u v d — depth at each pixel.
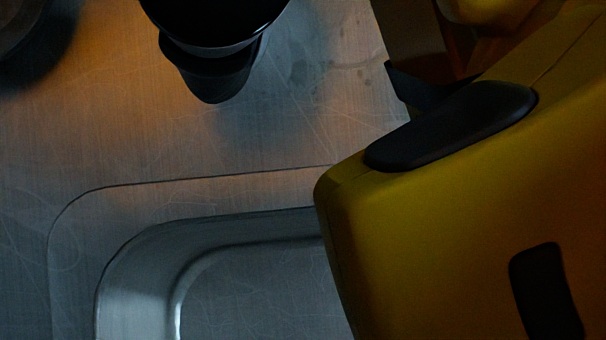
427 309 0.245
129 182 0.621
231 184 0.620
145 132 0.623
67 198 0.621
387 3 0.353
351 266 0.244
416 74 0.357
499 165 0.239
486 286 0.245
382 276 0.242
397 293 0.243
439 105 0.259
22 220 0.620
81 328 0.616
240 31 0.472
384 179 0.241
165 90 0.624
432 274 0.243
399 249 0.241
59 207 0.621
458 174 0.239
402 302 0.244
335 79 0.624
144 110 0.623
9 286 0.619
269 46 0.625
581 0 0.268
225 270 0.819
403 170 0.242
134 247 0.626
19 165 0.622
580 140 0.239
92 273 0.618
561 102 0.239
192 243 0.737
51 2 0.592
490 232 0.242
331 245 0.248
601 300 0.249
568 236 0.244
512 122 0.241
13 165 0.622
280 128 0.623
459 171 0.238
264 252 0.819
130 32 0.625
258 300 0.818
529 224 0.243
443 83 0.345
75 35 0.625
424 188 0.238
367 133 0.623
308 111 0.623
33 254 0.620
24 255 0.620
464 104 0.257
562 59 0.251
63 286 0.617
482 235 0.242
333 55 0.625
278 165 0.622
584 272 0.247
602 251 0.246
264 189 0.620
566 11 0.269
